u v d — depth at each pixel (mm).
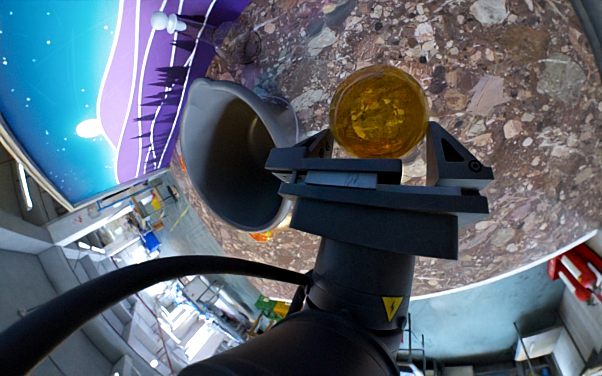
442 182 75
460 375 1002
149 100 478
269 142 534
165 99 535
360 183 75
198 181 412
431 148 90
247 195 464
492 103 231
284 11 370
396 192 62
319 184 87
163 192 3492
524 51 156
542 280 547
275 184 505
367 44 321
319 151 118
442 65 263
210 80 262
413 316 1351
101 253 5135
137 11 226
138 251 11739
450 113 286
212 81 256
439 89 282
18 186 1380
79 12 135
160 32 311
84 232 2533
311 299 67
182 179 972
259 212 393
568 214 153
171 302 11431
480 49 209
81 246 3196
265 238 636
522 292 666
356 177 78
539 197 204
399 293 52
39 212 1677
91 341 1363
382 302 50
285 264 749
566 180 153
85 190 511
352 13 307
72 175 394
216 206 407
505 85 204
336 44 351
